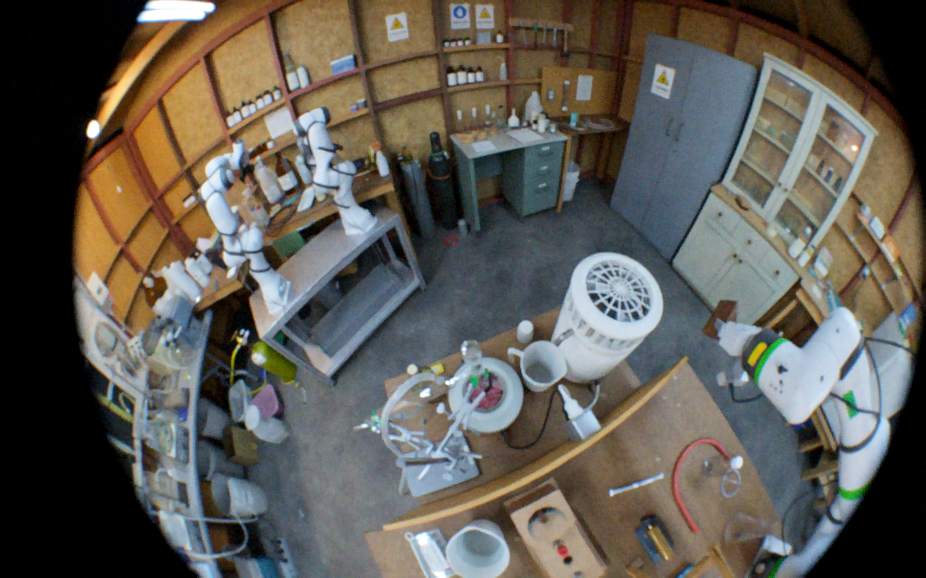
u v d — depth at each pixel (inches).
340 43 43.71
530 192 85.21
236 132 40.52
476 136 74.32
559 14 61.32
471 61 64.92
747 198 47.38
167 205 31.18
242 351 56.35
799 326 41.31
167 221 31.96
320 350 55.22
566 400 20.01
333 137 61.19
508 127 79.60
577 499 16.55
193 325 27.47
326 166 39.61
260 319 35.00
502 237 91.25
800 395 5.73
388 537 13.38
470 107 76.24
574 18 63.71
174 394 15.82
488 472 21.16
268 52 32.94
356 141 66.07
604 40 73.48
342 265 46.31
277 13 26.78
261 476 31.18
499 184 104.65
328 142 37.90
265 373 52.15
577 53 74.93
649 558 10.27
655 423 20.59
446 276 79.75
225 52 23.32
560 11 60.51
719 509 11.36
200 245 40.94
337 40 42.64
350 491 36.34
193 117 26.56
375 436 46.79
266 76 37.12
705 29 41.61
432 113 72.07
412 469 20.43
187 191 36.37
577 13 62.39
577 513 15.54
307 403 49.65
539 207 92.32
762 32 24.19
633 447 19.31
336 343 54.34
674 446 18.36
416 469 20.47
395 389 27.36
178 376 20.92
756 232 43.05
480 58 65.26
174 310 21.74
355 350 61.95
